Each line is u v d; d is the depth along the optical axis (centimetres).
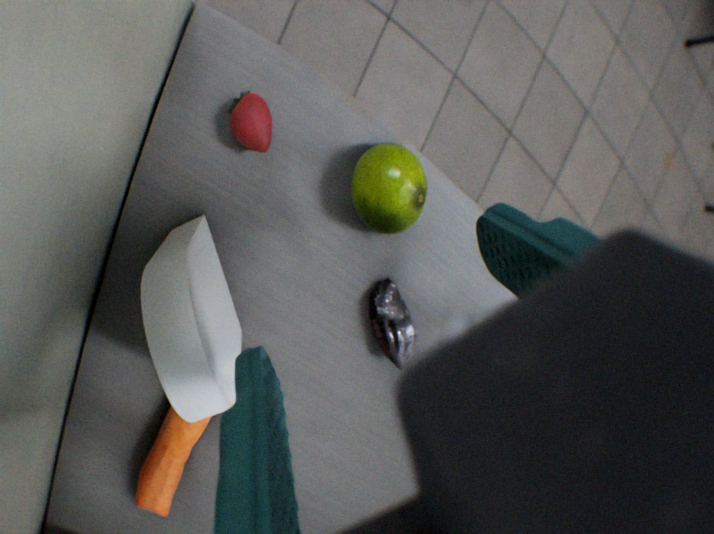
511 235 9.4
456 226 22.0
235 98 19.0
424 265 23.1
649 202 96.4
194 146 21.4
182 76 20.0
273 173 21.7
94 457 30.0
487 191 103.0
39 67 8.6
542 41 84.6
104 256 24.4
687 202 93.7
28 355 16.3
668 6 71.7
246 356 12.6
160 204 22.7
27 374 17.0
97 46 11.2
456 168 101.6
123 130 17.8
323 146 21.0
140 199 22.6
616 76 83.8
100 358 26.6
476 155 99.6
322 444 28.3
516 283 10.0
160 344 15.3
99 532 33.3
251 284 24.2
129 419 28.4
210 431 28.3
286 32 92.3
